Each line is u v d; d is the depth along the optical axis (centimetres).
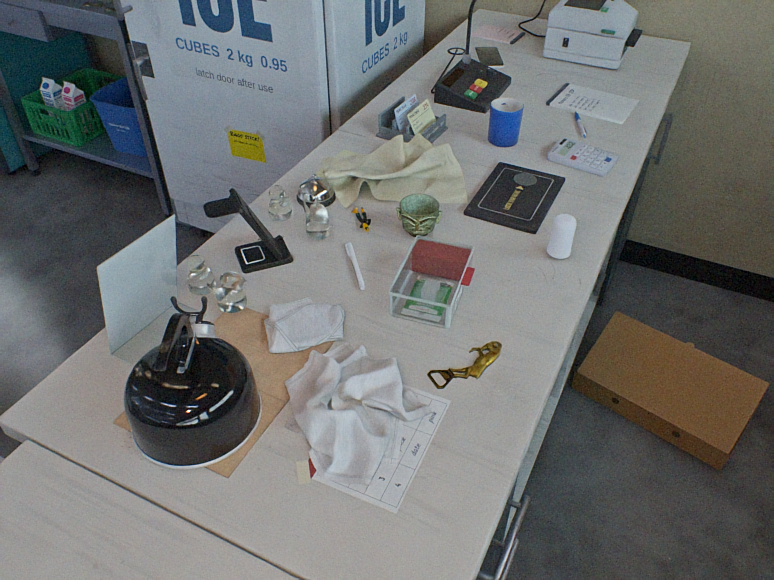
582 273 126.5
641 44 213.9
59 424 99.4
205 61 214.4
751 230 245.0
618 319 222.3
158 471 93.2
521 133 168.6
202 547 84.8
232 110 221.8
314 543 85.2
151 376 91.9
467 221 139.3
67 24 254.2
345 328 115.0
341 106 210.4
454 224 138.5
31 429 98.7
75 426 99.1
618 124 172.4
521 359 109.6
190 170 249.5
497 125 159.5
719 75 219.2
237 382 92.8
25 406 101.9
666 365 211.0
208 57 212.9
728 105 223.4
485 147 163.1
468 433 98.3
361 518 87.9
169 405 88.6
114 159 294.5
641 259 272.5
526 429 98.9
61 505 89.3
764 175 231.5
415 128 162.1
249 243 131.2
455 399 103.1
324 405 96.7
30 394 103.7
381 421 97.4
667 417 204.3
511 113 156.6
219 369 93.0
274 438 97.5
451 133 168.5
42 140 307.5
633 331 218.9
